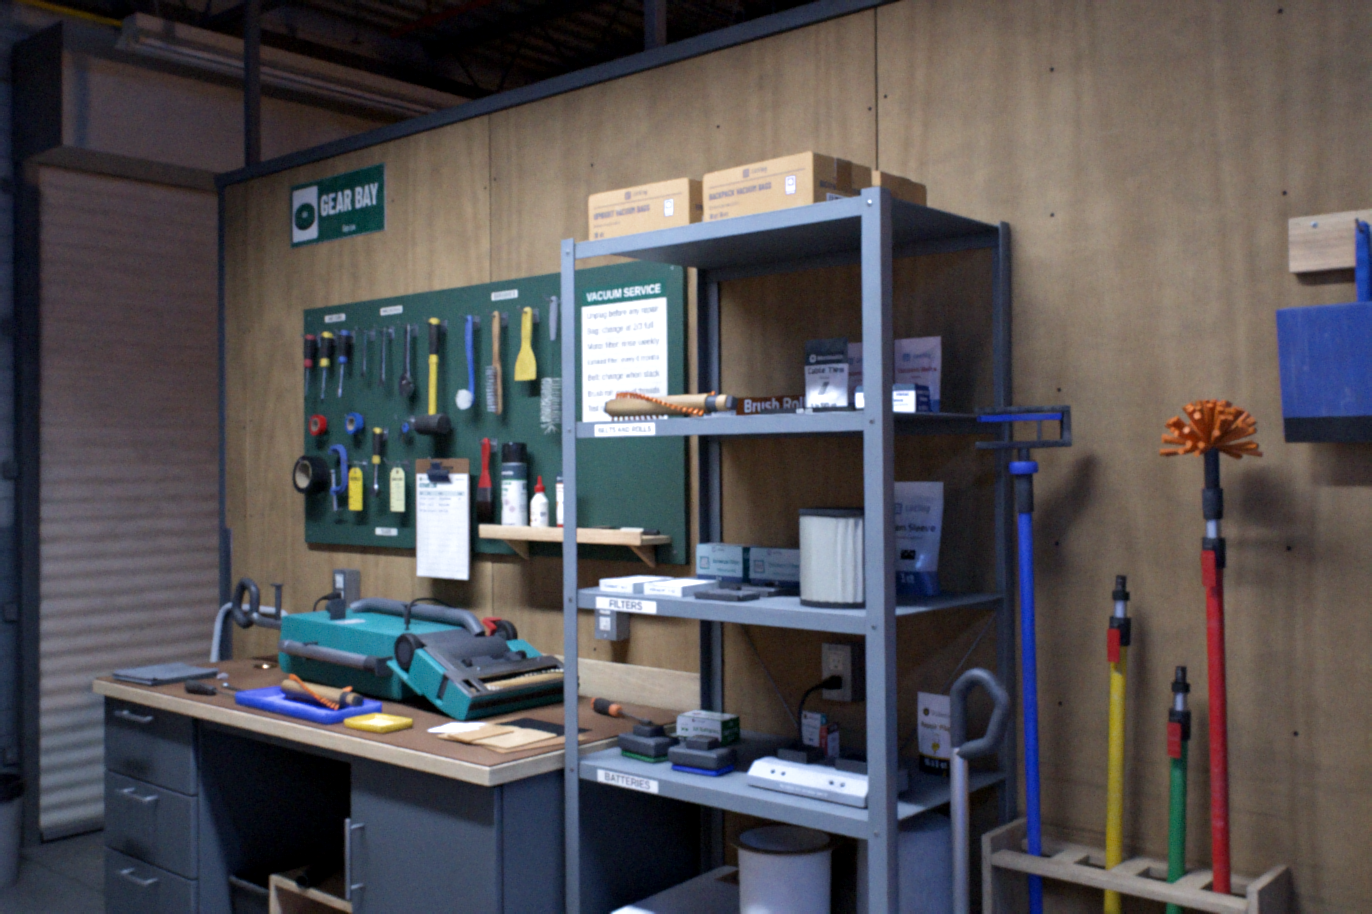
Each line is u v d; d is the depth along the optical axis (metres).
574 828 2.611
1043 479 2.453
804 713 2.680
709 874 2.844
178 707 3.268
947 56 2.590
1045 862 2.293
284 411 4.140
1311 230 2.124
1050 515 2.443
